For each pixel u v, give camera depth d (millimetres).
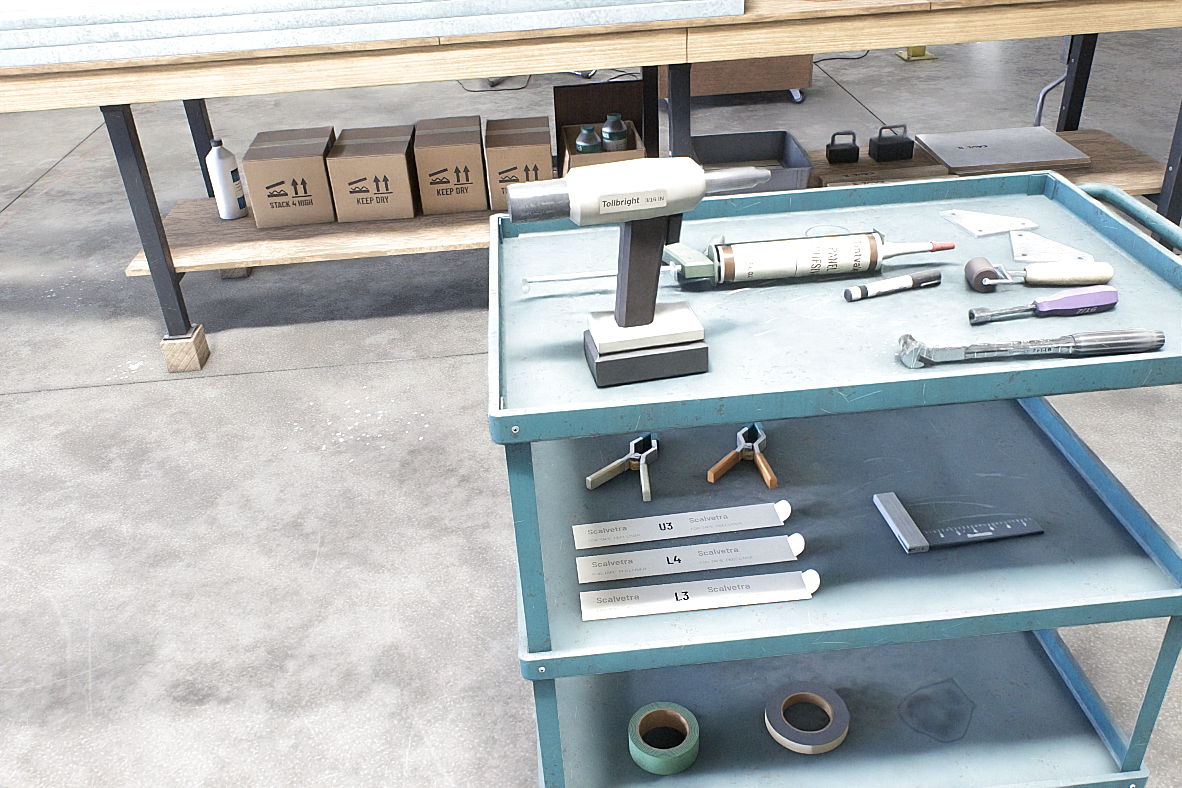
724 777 1525
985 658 1699
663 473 1600
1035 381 1080
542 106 5200
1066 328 1214
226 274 3520
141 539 2297
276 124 5166
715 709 1636
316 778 1714
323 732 1797
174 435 2669
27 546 2296
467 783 1689
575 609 1348
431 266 3528
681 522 1490
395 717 1818
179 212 3279
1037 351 1145
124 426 2720
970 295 1301
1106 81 5064
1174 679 1801
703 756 1559
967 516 1471
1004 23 2575
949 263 1387
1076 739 1551
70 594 2148
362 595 2099
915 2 2526
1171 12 2597
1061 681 1649
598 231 1550
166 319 2906
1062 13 2574
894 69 5470
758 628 1301
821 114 4832
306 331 3148
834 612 1318
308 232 3070
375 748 1761
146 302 3393
